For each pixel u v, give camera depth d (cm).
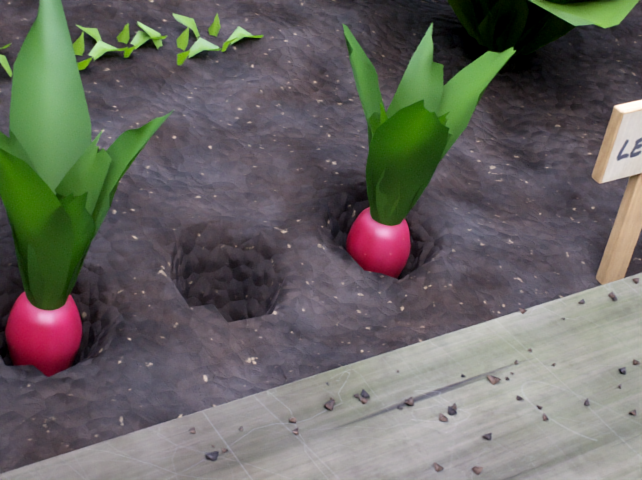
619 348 54.2
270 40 80.5
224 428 46.2
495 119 80.2
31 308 56.4
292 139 73.1
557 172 75.8
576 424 50.1
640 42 91.5
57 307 56.5
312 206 67.9
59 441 51.9
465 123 63.9
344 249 69.6
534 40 83.0
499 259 67.8
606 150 62.9
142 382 55.4
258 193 68.4
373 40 83.3
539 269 68.3
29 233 53.5
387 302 63.9
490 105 81.1
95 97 72.0
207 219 65.0
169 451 44.8
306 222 66.7
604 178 63.6
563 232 71.7
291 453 45.9
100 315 59.2
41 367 57.0
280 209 67.7
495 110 80.9
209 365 57.1
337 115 76.4
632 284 58.0
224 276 65.1
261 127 74.0
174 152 69.9
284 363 58.5
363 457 46.4
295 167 70.7
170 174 68.4
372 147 63.2
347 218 69.4
